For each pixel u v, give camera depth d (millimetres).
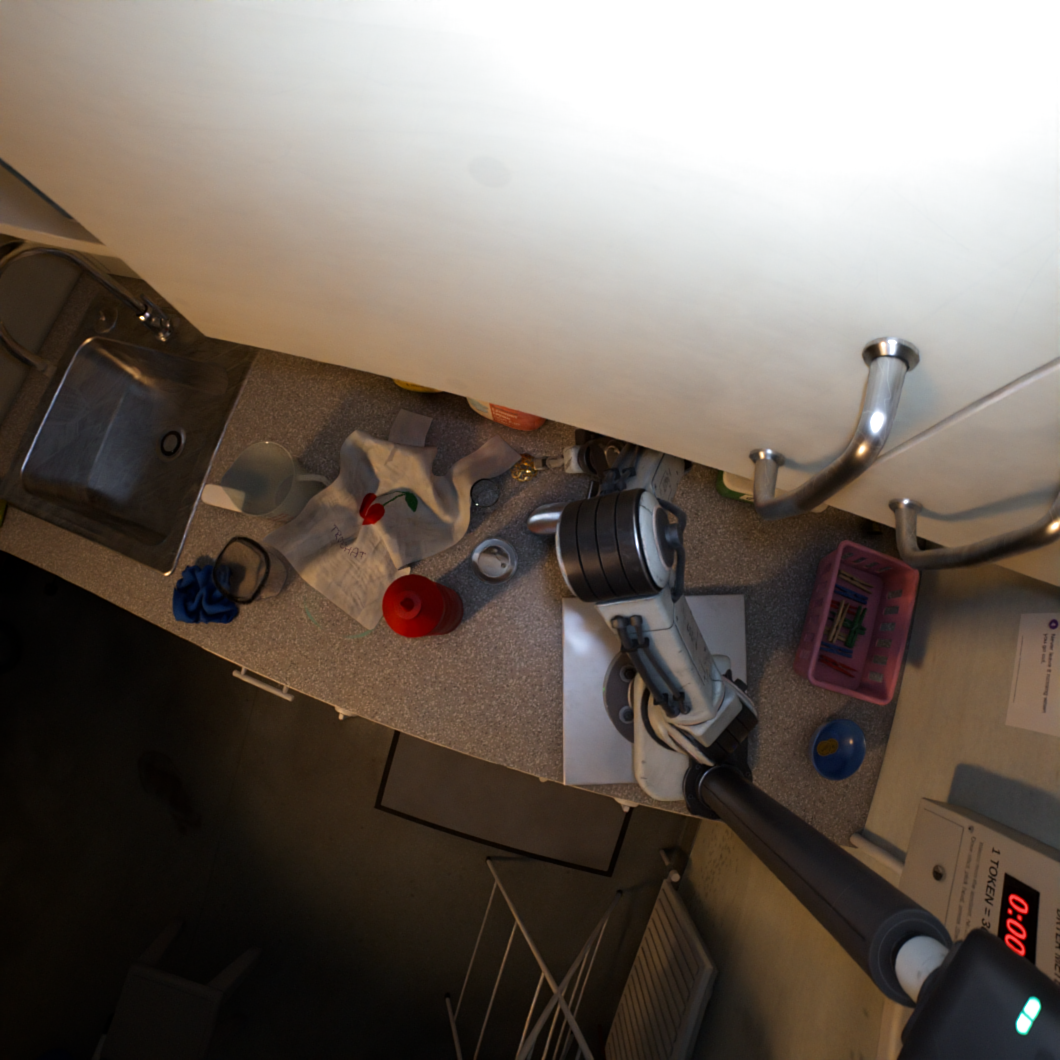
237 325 334
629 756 812
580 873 1604
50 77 148
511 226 178
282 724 1707
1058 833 483
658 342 225
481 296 230
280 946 1552
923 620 831
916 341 162
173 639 1764
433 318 261
